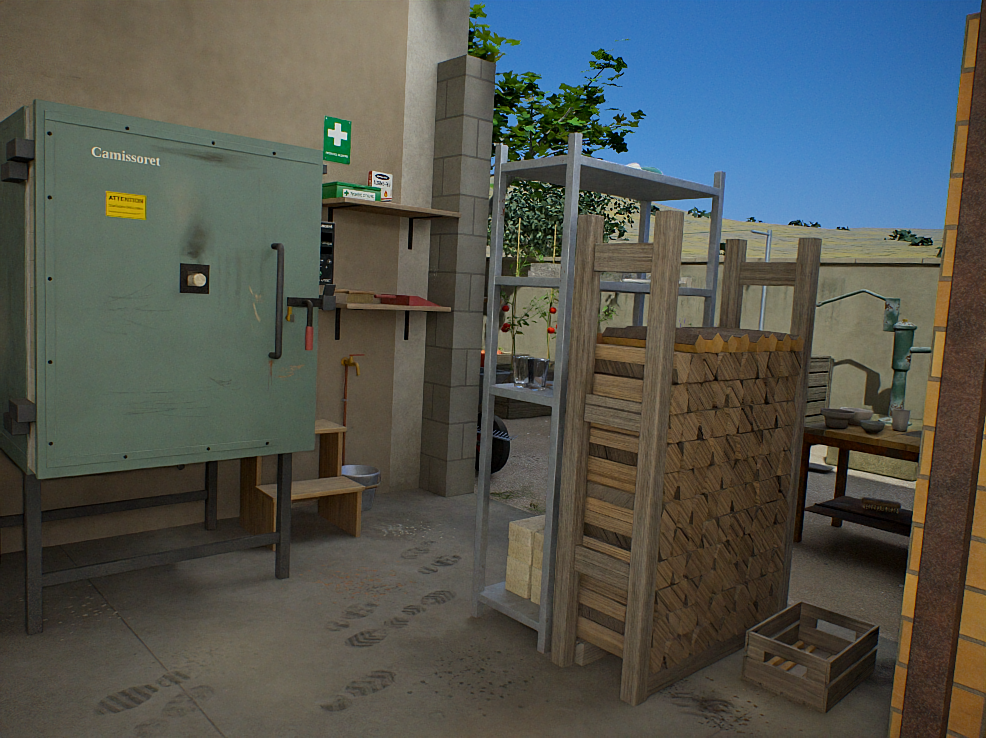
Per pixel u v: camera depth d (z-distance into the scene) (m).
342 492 3.296
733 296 2.692
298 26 3.513
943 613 1.009
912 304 5.857
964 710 1.020
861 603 2.927
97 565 2.422
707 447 2.187
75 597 2.592
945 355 0.999
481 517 2.572
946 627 1.007
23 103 2.835
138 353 2.273
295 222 2.560
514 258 9.118
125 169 2.193
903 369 5.456
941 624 1.011
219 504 3.515
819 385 6.207
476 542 2.595
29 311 2.171
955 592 0.998
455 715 1.998
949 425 0.998
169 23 3.142
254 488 3.293
